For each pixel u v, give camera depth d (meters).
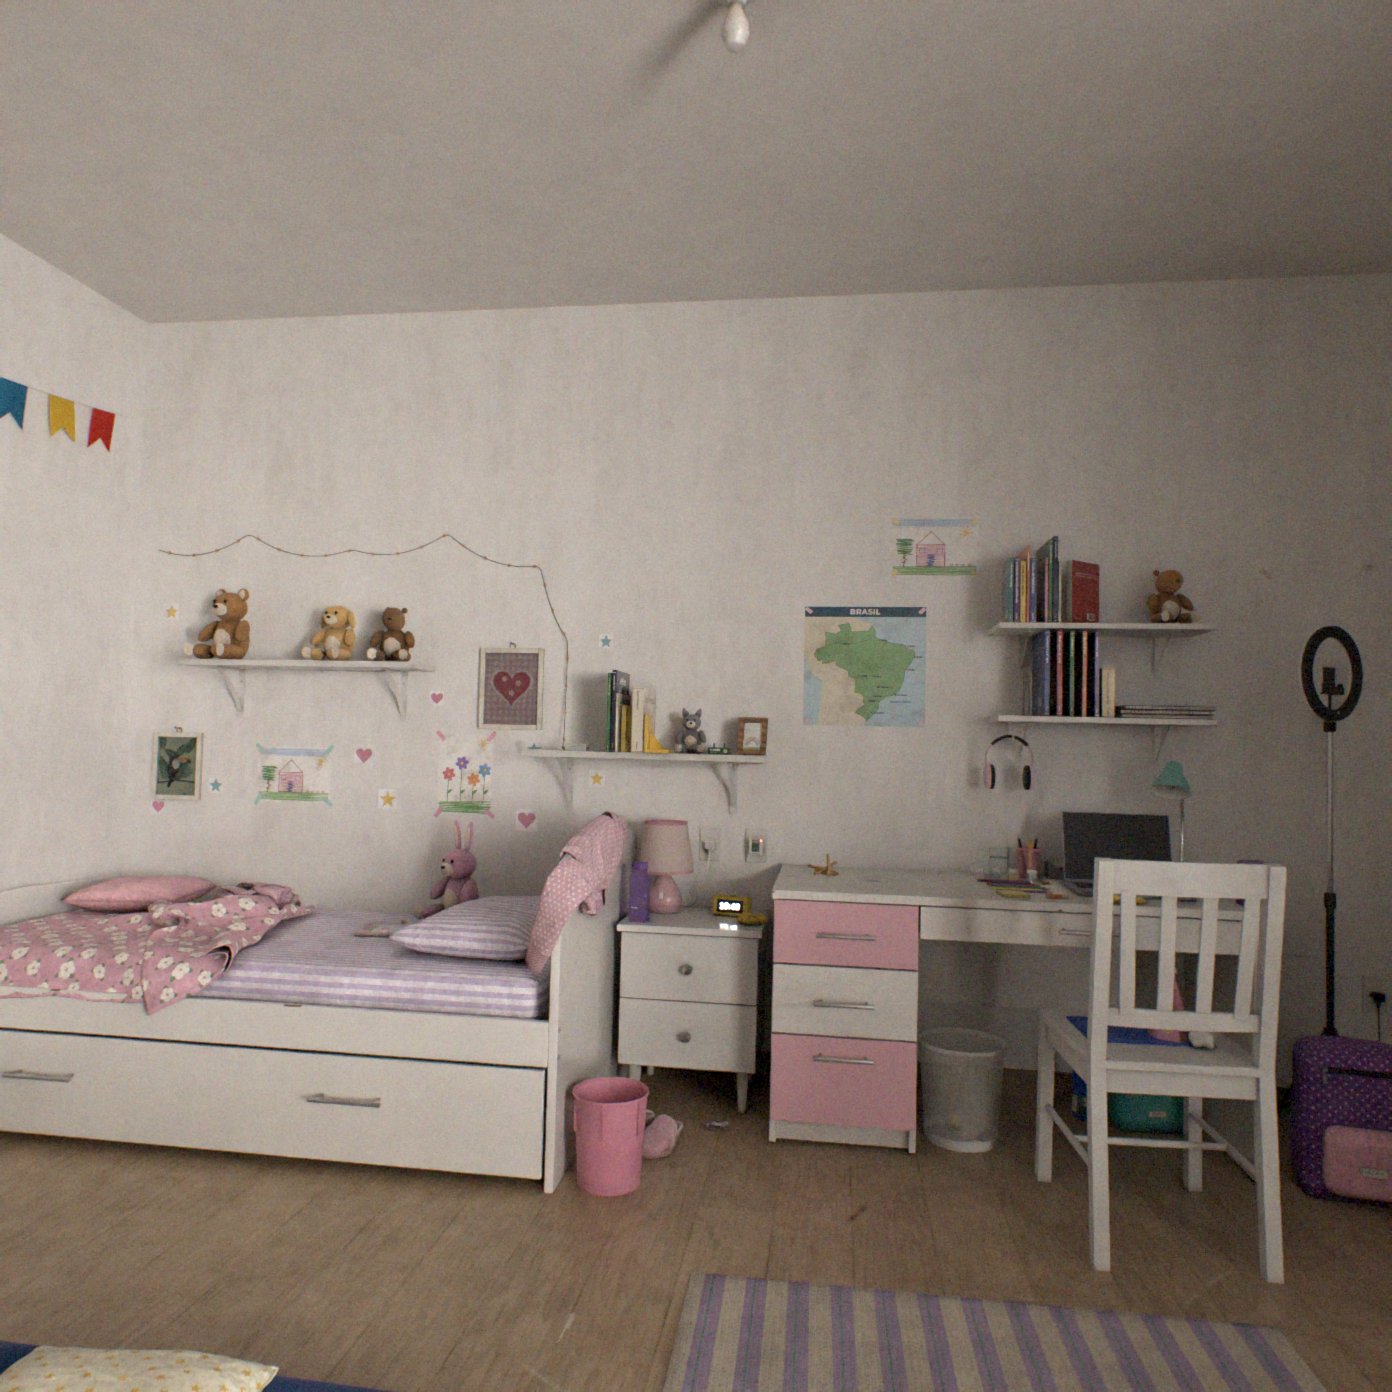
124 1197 2.434
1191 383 3.329
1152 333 3.354
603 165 2.750
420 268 3.385
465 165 2.766
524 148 2.679
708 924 3.134
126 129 2.637
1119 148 2.616
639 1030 3.092
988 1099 2.986
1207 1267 2.226
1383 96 2.384
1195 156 2.643
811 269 3.325
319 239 3.202
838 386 3.500
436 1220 2.357
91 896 3.334
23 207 3.048
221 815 3.767
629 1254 2.223
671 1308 2.016
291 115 2.560
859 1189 2.574
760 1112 3.092
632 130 2.588
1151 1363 1.864
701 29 2.214
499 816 3.609
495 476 3.668
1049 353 3.400
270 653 3.767
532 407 3.659
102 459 3.674
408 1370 1.800
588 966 2.836
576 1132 2.559
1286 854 3.223
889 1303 2.043
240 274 3.462
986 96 2.419
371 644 3.539
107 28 2.256
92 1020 2.715
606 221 3.048
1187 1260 2.255
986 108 2.465
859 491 3.473
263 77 2.413
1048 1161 2.648
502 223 3.074
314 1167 2.627
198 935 2.982
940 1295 2.077
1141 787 3.296
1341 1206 2.543
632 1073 3.137
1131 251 3.154
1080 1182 2.647
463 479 3.686
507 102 2.486
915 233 3.075
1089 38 2.213
